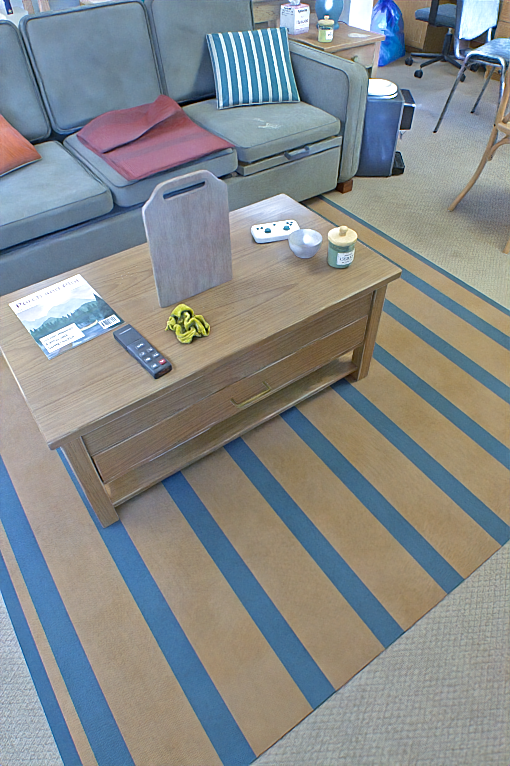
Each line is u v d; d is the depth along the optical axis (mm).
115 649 1185
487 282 2138
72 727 1077
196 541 1368
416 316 1985
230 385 1347
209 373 1265
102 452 1208
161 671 1152
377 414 1656
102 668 1157
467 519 1398
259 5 2745
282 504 1440
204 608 1248
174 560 1333
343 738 1062
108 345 1237
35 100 2129
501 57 2729
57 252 1898
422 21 4165
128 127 2134
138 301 1351
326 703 1108
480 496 1446
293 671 1149
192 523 1404
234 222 1618
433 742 1053
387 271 1426
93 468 1212
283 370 1451
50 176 1932
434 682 1131
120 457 1260
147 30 2249
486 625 1212
